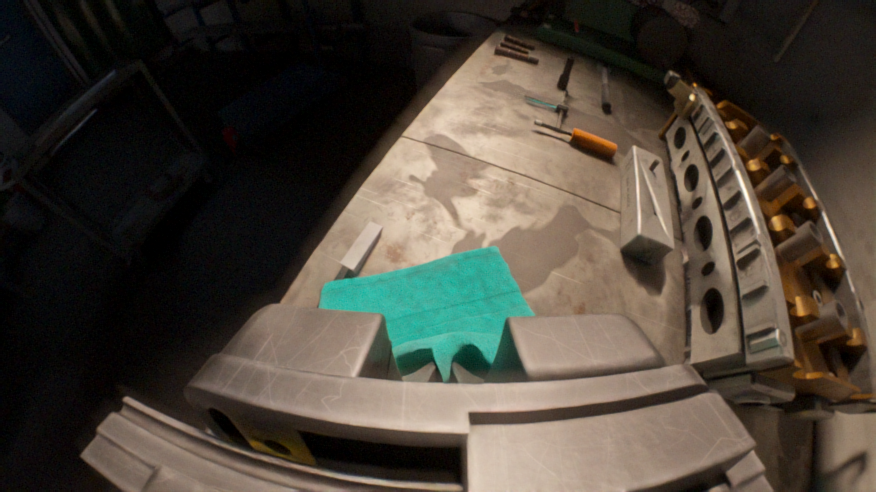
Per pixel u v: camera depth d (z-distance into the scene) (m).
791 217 0.213
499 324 0.229
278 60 2.392
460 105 0.416
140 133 1.845
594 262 0.275
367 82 2.060
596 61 0.562
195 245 1.240
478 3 1.533
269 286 1.147
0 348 0.665
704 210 0.246
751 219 0.172
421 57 1.409
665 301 0.250
